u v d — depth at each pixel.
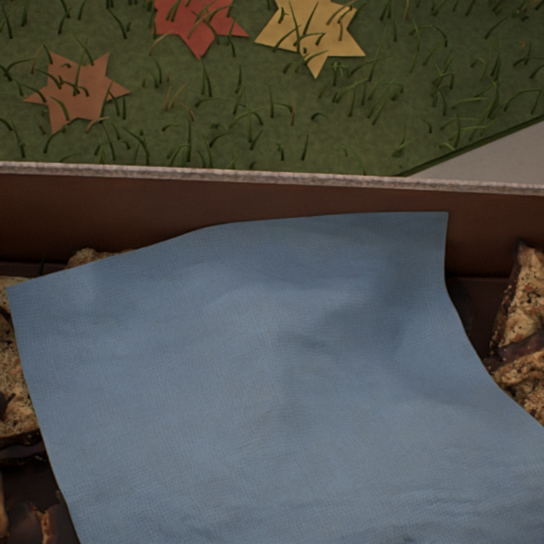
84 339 0.962
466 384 0.995
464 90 1.168
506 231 1.014
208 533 0.883
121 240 1.020
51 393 0.949
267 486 0.899
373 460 0.918
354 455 0.923
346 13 1.159
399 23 1.186
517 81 1.179
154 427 0.921
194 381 0.944
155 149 1.111
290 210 0.975
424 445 0.921
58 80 1.120
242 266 0.980
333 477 0.910
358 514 0.895
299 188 0.941
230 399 0.927
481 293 1.095
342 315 0.968
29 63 1.127
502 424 0.954
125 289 0.975
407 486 0.900
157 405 0.936
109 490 0.901
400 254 1.020
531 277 1.016
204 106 1.131
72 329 0.960
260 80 1.147
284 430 0.916
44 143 1.101
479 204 0.969
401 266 1.020
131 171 0.912
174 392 0.943
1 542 0.910
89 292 0.955
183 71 1.141
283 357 0.936
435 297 1.028
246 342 0.939
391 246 1.017
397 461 0.913
